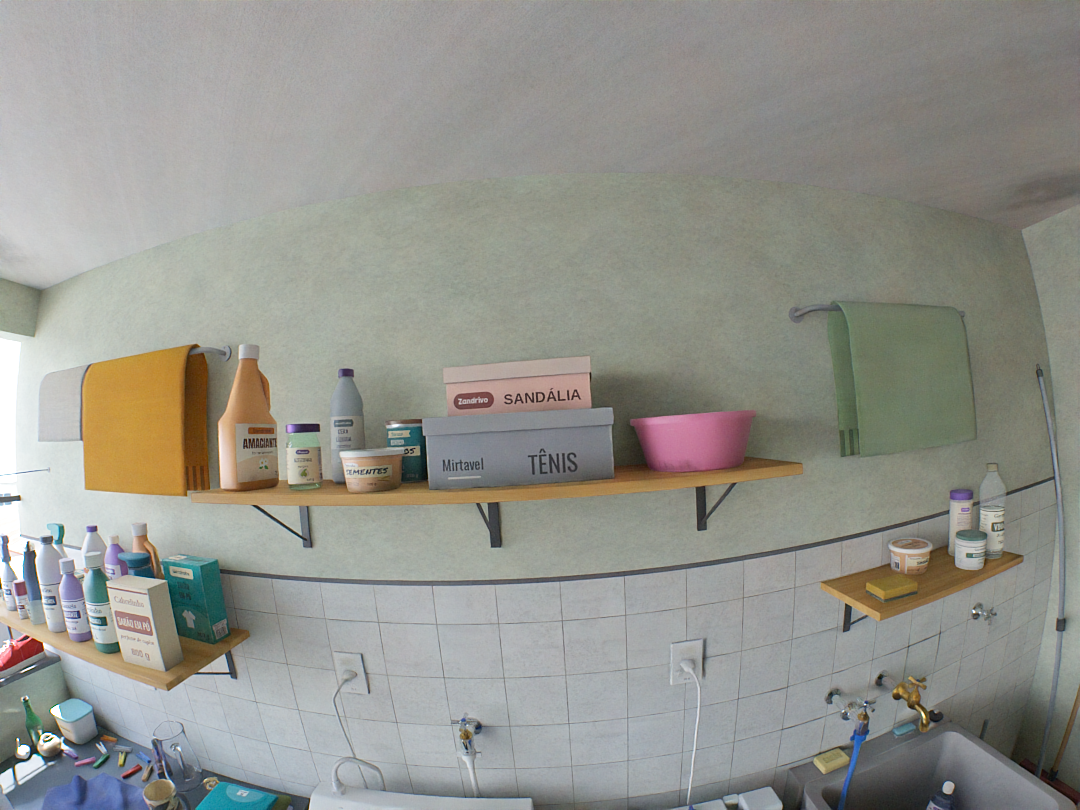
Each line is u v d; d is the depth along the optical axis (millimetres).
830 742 822
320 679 826
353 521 858
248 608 836
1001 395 901
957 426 783
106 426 756
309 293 895
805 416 887
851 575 850
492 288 899
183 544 843
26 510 830
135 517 844
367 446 871
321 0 384
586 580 856
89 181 552
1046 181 652
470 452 647
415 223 909
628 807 808
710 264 910
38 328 880
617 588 855
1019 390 904
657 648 845
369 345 887
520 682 835
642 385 887
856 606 714
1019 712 816
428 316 893
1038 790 383
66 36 247
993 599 853
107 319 885
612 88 641
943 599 854
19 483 837
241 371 683
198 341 883
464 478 643
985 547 674
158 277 895
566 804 808
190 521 849
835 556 863
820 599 855
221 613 774
